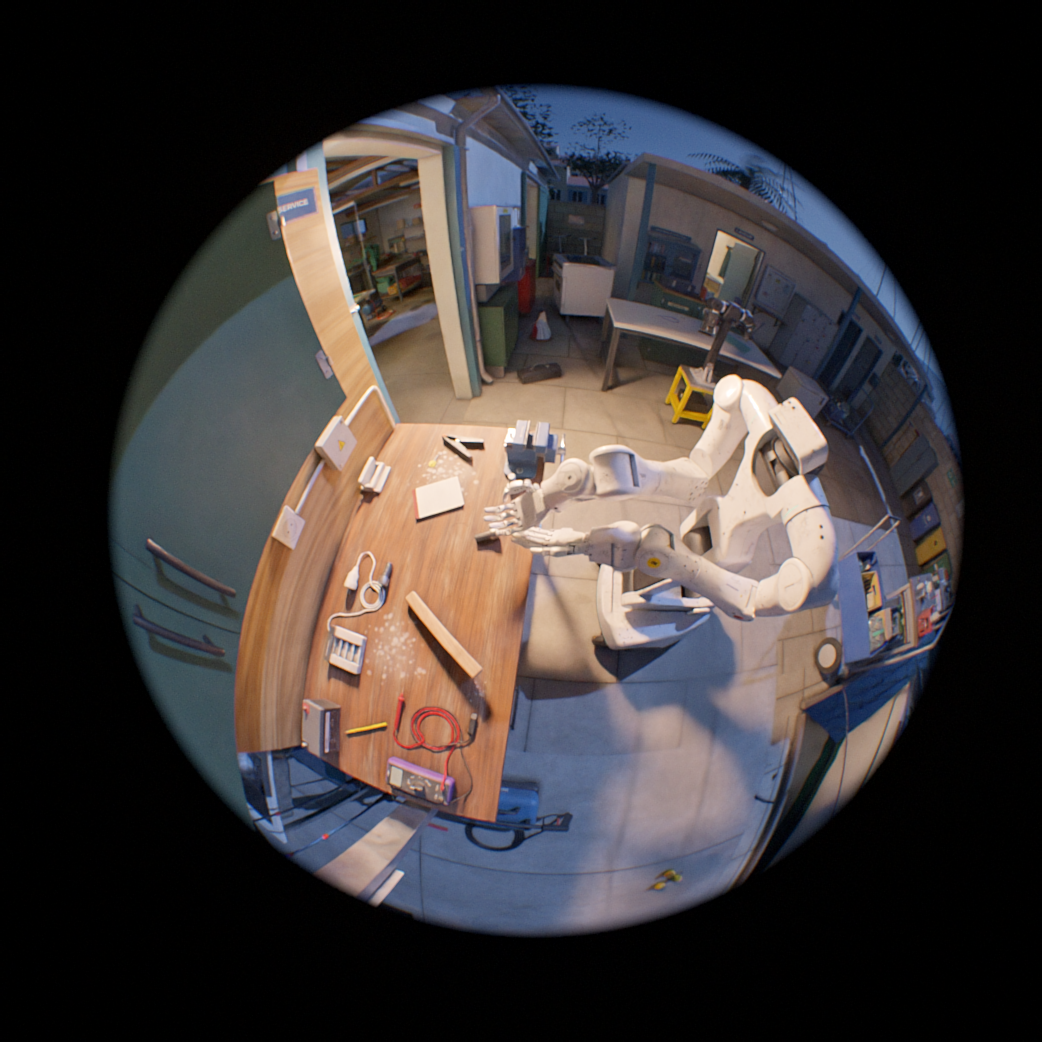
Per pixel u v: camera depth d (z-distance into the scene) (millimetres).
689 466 642
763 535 1743
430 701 531
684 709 1185
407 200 3442
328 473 647
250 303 130
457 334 1796
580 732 1160
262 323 165
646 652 1379
